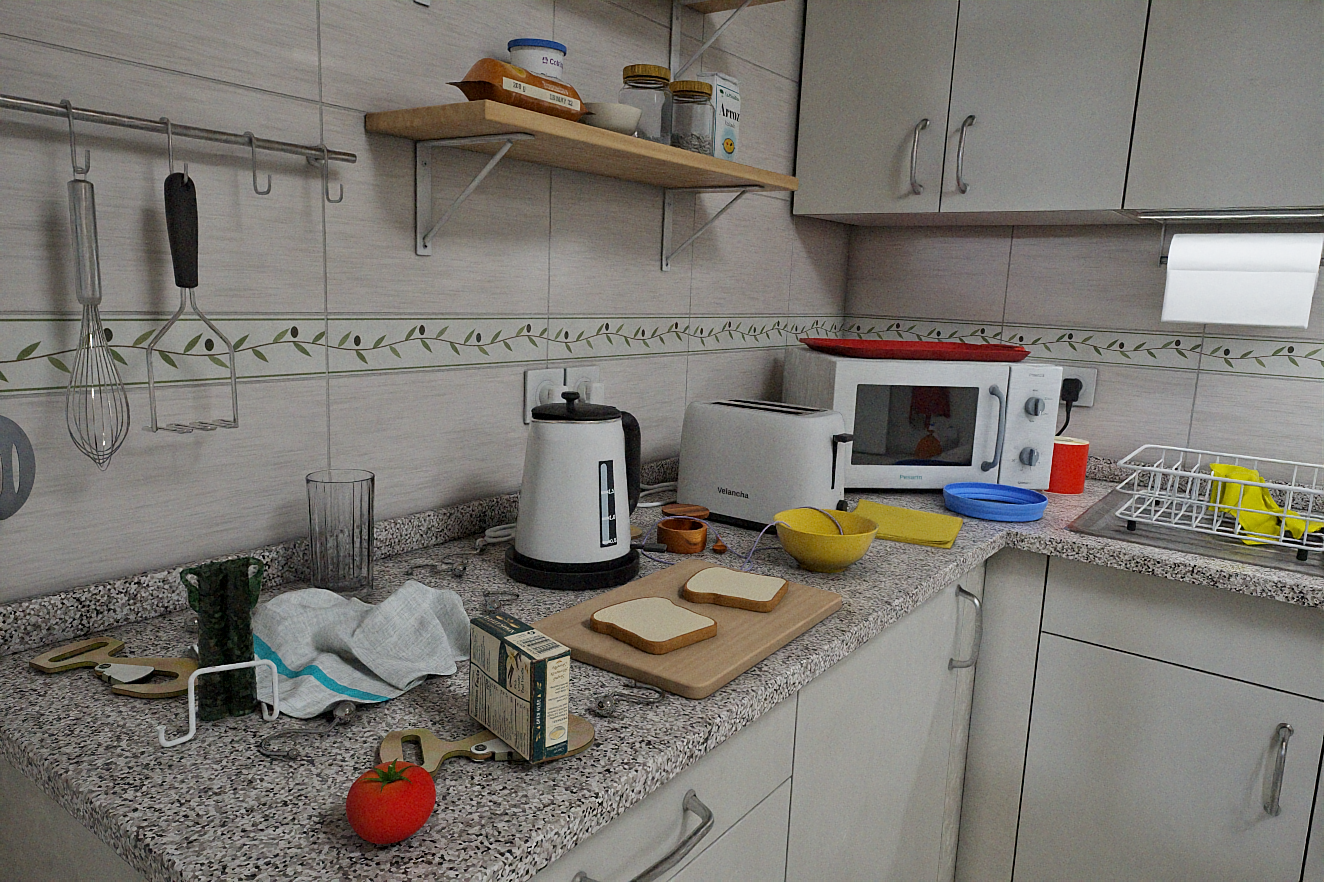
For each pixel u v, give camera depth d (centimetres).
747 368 198.1
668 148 129.1
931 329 220.3
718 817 93.0
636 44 154.3
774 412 144.6
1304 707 135.3
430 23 120.5
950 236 215.2
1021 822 162.2
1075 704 154.4
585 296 152.3
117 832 64.0
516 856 62.0
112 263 93.5
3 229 85.8
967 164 179.0
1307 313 161.0
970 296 214.0
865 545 123.8
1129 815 151.4
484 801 67.6
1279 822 138.9
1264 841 140.4
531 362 144.1
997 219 193.6
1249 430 184.4
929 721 146.2
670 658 90.8
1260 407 182.9
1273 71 149.2
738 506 146.6
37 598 90.9
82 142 90.0
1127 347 195.6
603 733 78.5
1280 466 182.0
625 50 152.2
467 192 117.4
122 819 64.0
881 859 136.0
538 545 115.2
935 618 141.8
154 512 100.2
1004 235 208.0
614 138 119.6
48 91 87.2
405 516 126.7
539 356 145.3
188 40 96.6
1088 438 202.2
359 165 114.8
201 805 65.9
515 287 139.1
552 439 113.6
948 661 150.3
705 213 177.3
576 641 94.1
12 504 83.6
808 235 212.3
